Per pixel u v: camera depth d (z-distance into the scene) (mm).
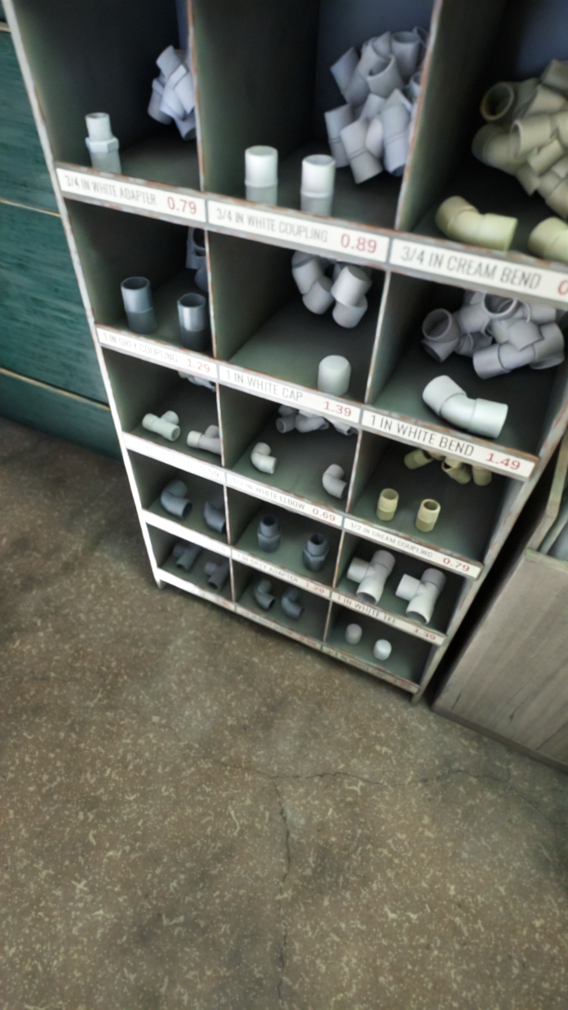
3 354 1525
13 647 1246
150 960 895
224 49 536
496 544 740
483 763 1090
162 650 1243
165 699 1170
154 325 824
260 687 1188
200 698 1172
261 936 914
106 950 903
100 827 1014
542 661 873
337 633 1189
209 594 1233
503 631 866
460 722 1128
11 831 1010
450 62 482
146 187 608
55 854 987
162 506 1148
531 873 974
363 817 1027
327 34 684
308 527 1114
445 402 672
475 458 655
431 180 574
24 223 1157
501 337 708
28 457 1646
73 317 1288
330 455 952
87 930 919
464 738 1121
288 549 1078
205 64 518
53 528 1469
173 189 595
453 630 916
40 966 891
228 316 731
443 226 554
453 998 870
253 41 573
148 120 761
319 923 925
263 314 829
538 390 737
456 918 932
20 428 1730
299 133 732
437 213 560
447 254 513
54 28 594
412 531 844
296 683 1194
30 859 982
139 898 946
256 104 617
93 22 634
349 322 795
